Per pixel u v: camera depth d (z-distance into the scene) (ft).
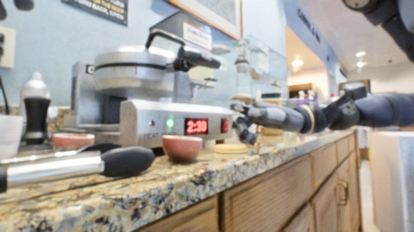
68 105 2.211
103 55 1.397
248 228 1.040
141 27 2.959
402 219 4.732
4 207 0.416
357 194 5.270
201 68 2.484
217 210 0.956
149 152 0.688
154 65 1.411
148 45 1.375
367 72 21.846
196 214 0.774
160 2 3.250
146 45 1.375
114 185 0.556
